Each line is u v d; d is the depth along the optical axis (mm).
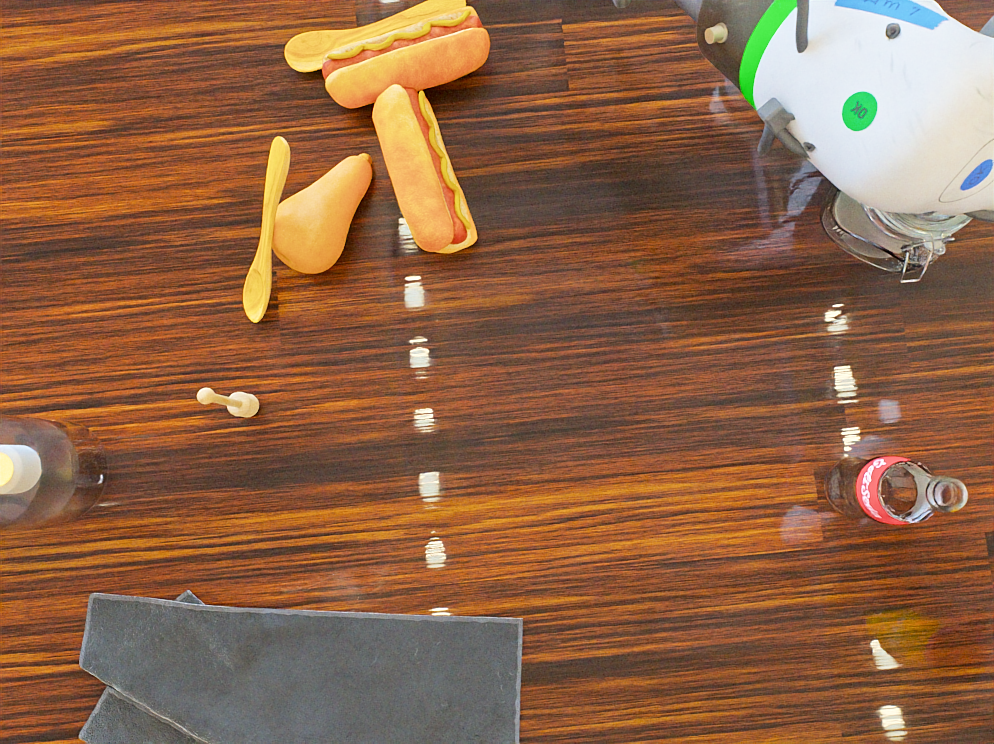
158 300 758
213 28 790
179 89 782
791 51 479
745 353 749
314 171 772
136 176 772
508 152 773
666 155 772
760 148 526
